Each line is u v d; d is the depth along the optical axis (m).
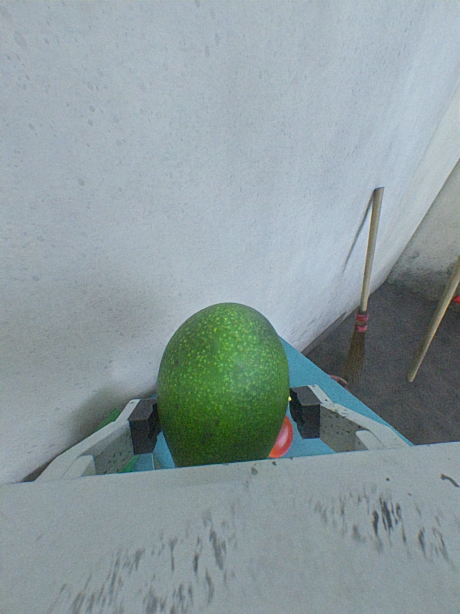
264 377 0.077
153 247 0.301
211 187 0.308
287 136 0.345
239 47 0.237
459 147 1.054
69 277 0.253
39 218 0.208
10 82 0.157
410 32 0.397
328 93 0.351
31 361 0.278
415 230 1.497
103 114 0.197
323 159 0.435
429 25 0.420
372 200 0.713
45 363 0.291
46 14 0.152
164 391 0.081
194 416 0.072
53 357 0.294
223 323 0.083
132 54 0.189
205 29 0.211
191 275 0.375
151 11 0.182
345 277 1.007
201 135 0.261
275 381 0.080
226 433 0.071
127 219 0.259
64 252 0.236
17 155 0.178
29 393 0.300
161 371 0.087
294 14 0.255
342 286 1.060
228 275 0.441
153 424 0.093
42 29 0.154
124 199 0.246
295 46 0.276
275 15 0.243
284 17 0.250
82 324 0.295
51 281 0.243
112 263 0.276
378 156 0.576
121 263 0.284
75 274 0.255
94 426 0.428
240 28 0.228
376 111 0.462
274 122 0.316
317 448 0.357
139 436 0.085
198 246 0.351
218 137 0.276
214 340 0.078
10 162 0.178
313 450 0.355
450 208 1.305
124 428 0.082
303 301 0.816
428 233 1.452
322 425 0.086
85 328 0.301
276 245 0.494
